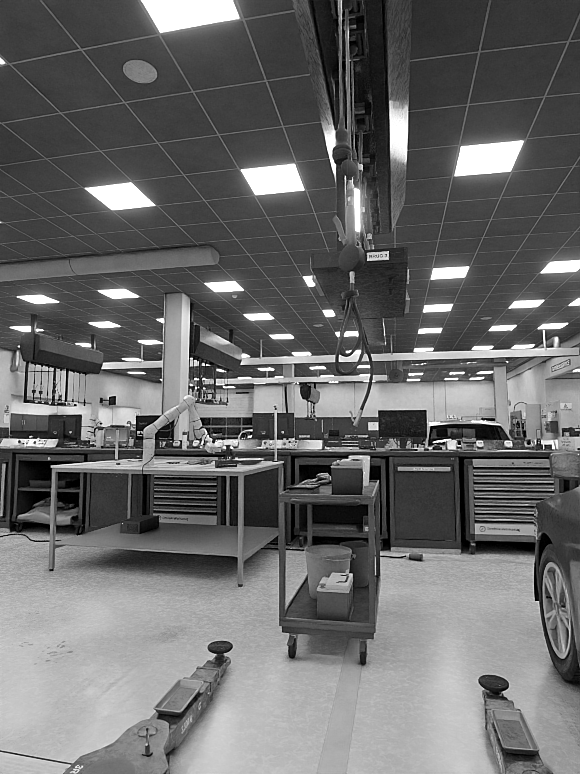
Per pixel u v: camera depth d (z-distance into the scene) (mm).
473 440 5184
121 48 3471
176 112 4195
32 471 6191
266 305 10560
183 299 9606
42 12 3145
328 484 3322
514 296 9831
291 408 18957
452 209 6031
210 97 4008
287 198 5765
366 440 25235
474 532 4859
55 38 3365
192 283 9005
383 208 3632
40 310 10908
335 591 2598
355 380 18356
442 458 4979
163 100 4039
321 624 2557
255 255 7611
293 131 4474
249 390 29436
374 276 2246
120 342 14724
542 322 12104
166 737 1678
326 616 2597
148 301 10218
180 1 3077
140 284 9059
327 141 3158
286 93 3964
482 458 5076
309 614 2687
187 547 4171
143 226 6527
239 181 5371
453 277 8637
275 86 3881
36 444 6642
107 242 7063
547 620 2552
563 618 2296
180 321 9514
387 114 2549
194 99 4031
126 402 22969
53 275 7864
